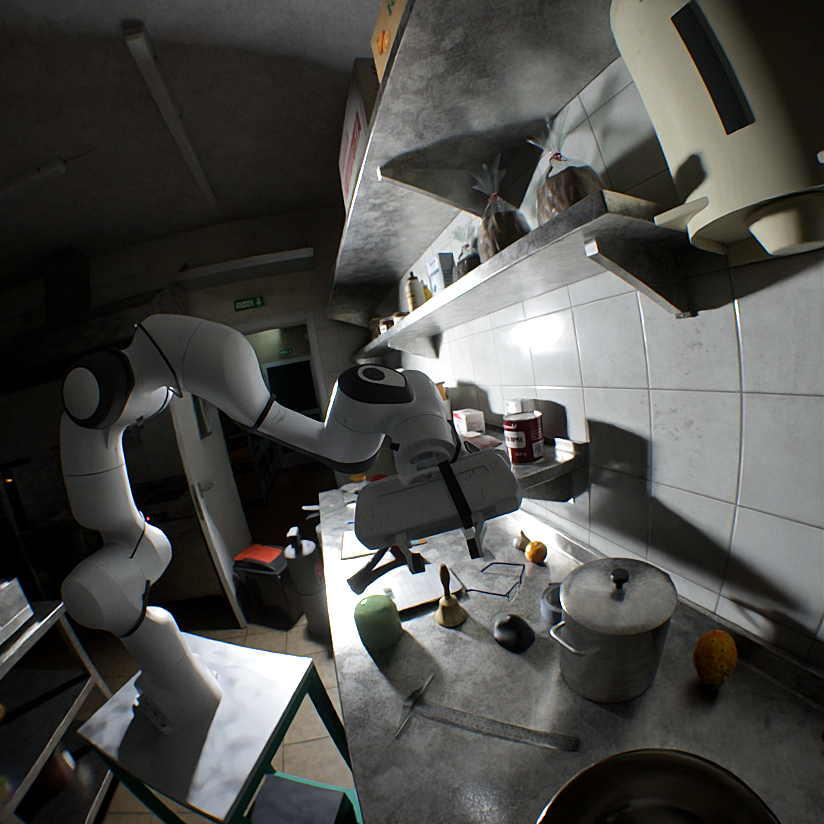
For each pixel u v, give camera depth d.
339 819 0.560
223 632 1.840
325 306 2.879
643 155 0.441
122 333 1.726
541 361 0.916
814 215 0.160
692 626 0.466
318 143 1.860
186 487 2.415
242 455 4.419
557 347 0.837
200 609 2.097
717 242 0.346
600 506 0.768
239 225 2.616
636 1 0.173
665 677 0.399
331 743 1.046
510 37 0.368
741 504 0.402
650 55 0.201
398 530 0.363
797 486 0.303
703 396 0.464
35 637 0.607
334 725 0.610
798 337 0.283
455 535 1.162
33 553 1.618
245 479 4.430
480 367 1.281
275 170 2.045
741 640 0.354
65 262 1.878
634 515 0.658
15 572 1.662
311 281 2.840
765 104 0.128
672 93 0.203
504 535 1.089
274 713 0.464
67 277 1.899
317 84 1.325
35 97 0.659
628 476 0.667
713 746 0.241
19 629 0.599
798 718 0.200
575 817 0.215
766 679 0.286
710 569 0.460
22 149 0.848
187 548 2.030
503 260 0.530
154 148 1.379
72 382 0.308
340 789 0.702
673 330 0.501
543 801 0.269
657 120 0.252
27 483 1.694
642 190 0.474
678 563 0.537
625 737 0.324
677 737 0.283
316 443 0.509
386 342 1.617
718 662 0.323
